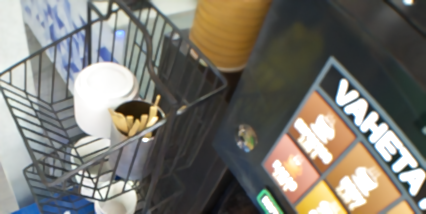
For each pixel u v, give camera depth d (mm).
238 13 371
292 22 212
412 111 158
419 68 154
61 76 2233
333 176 232
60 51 1901
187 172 599
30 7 2096
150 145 403
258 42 250
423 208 171
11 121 717
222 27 395
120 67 466
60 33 1767
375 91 176
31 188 617
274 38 233
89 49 471
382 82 169
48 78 2226
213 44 420
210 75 446
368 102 183
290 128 255
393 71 159
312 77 218
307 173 256
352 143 208
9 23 524
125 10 332
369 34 164
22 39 562
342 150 215
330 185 241
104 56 1376
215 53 430
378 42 161
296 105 243
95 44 1407
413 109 157
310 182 256
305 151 249
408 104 159
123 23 1110
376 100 178
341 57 189
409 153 169
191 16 1191
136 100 418
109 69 469
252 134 302
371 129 189
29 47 2368
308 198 265
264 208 326
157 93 582
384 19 174
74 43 1636
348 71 188
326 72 204
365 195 210
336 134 215
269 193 311
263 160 305
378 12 177
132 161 399
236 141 332
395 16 177
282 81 246
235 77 446
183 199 655
